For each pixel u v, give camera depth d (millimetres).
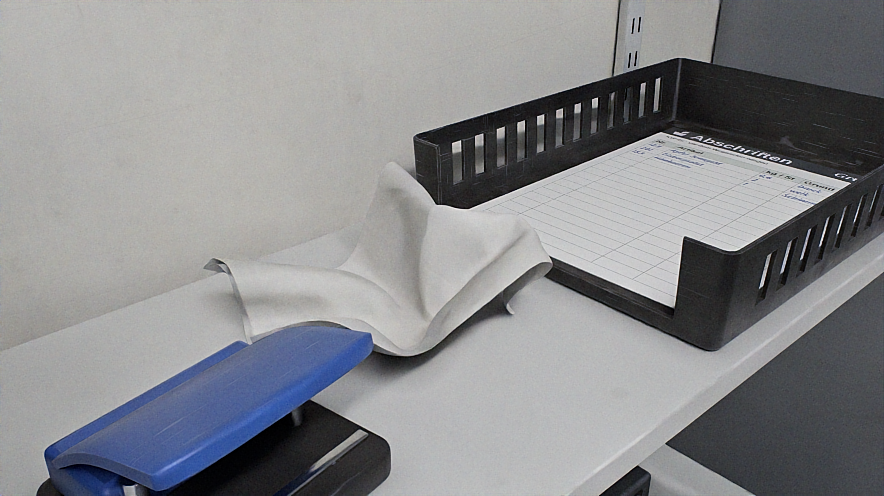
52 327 495
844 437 934
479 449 385
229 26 508
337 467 351
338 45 568
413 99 632
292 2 532
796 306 502
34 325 487
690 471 951
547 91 740
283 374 316
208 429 285
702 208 621
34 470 373
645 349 460
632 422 403
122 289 518
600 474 376
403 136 638
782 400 979
